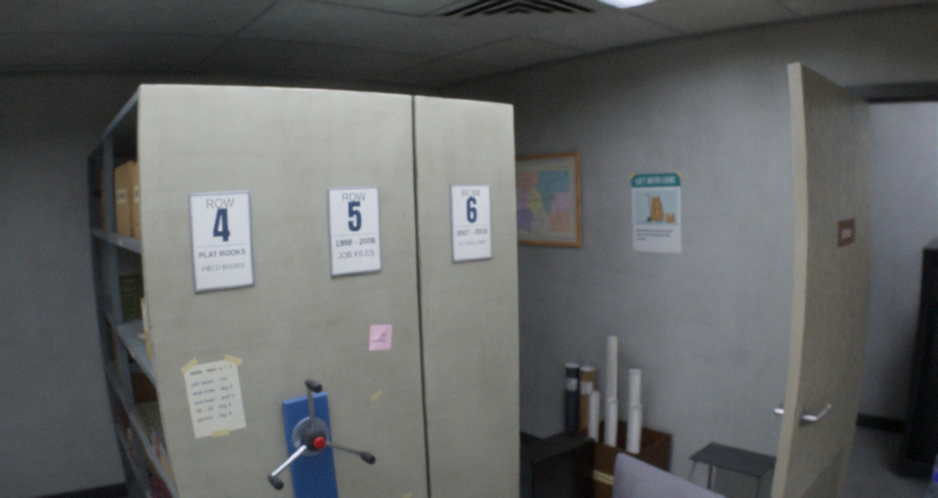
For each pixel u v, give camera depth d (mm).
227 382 1513
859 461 3029
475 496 2094
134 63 2789
